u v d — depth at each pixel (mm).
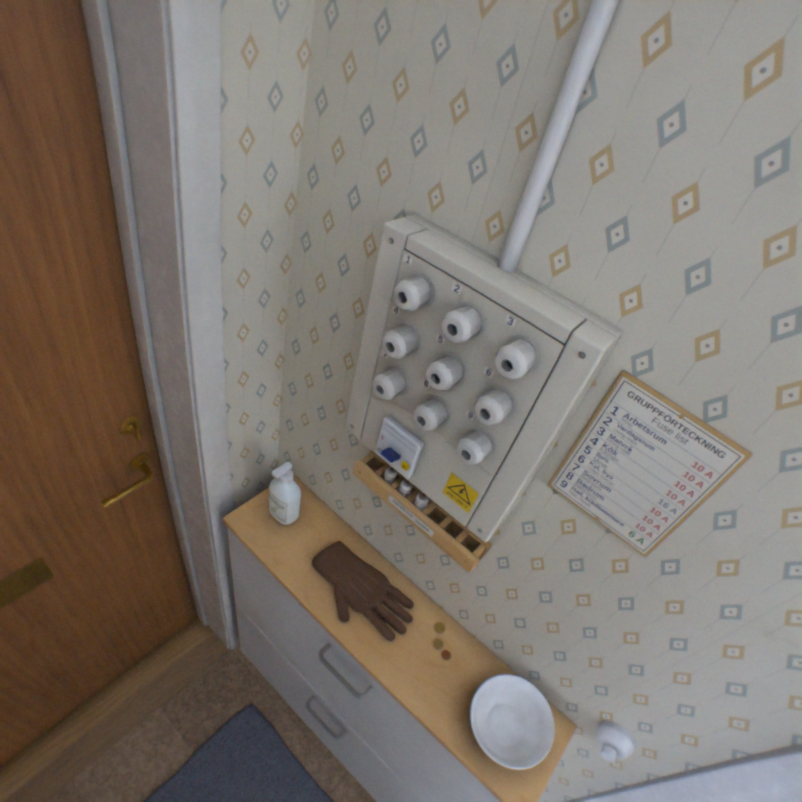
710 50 360
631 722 770
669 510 558
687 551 571
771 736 598
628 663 717
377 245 696
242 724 1562
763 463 469
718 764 677
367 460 889
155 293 770
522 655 893
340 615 942
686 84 380
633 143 427
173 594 1552
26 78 541
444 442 688
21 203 613
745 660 577
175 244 655
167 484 1184
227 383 903
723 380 464
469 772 813
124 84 571
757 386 444
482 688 858
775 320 411
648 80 396
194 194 611
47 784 1352
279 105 636
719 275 427
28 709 1288
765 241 392
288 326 930
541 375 537
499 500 665
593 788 933
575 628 764
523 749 815
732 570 540
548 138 455
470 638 967
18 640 1097
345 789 1490
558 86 446
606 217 474
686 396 497
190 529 1275
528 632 850
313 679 1186
